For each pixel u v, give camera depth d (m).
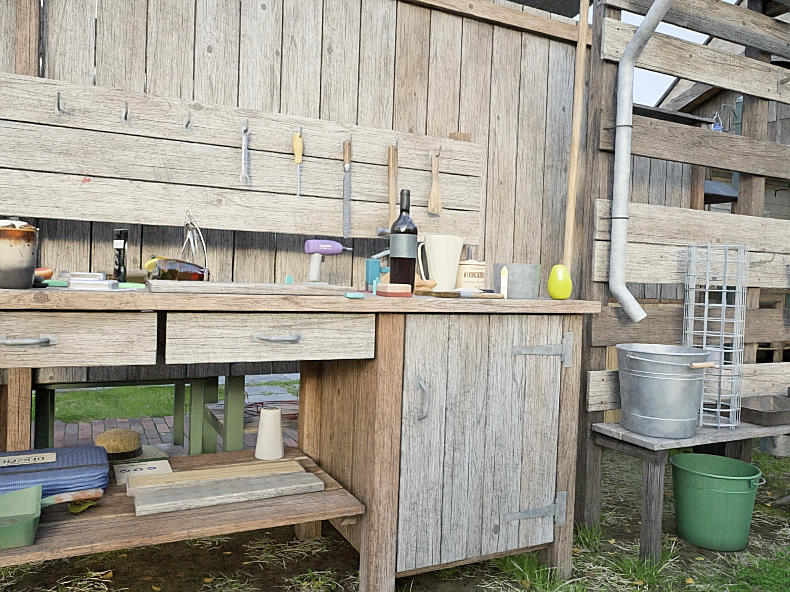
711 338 2.389
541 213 2.821
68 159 1.786
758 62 2.450
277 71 2.271
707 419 2.269
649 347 2.199
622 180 2.073
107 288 1.351
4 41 1.902
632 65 2.066
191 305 1.325
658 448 1.903
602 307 2.140
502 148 2.715
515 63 2.728
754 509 2.501
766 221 2.506
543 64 2.795
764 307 7.924
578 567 1.915
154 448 2.545
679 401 1.947
